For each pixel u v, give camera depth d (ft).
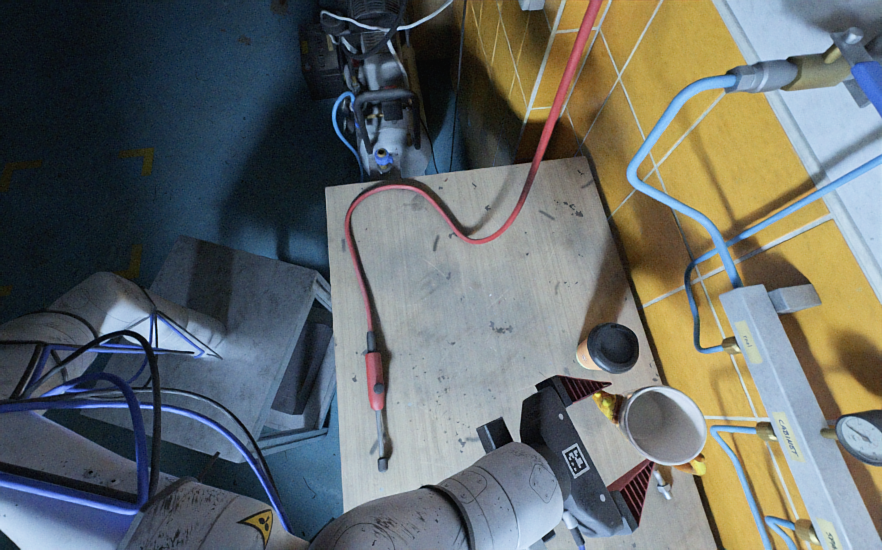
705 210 1.776
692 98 1.760
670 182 1.984
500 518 0.892
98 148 5.995
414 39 5.971
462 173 2.625
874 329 1.174
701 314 1.891
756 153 1.482
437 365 2.184
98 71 6.525
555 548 1.892
